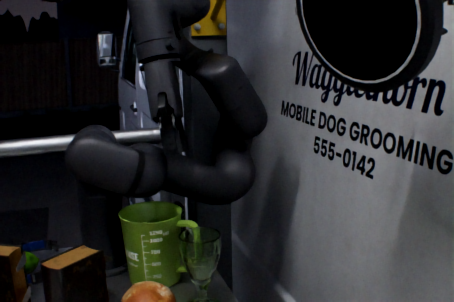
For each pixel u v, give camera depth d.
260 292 1.427
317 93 1.062
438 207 0.699
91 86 12.868
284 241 1.256
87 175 0.938
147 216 1.065
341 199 0.963
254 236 1.473
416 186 0.749
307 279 1.142
